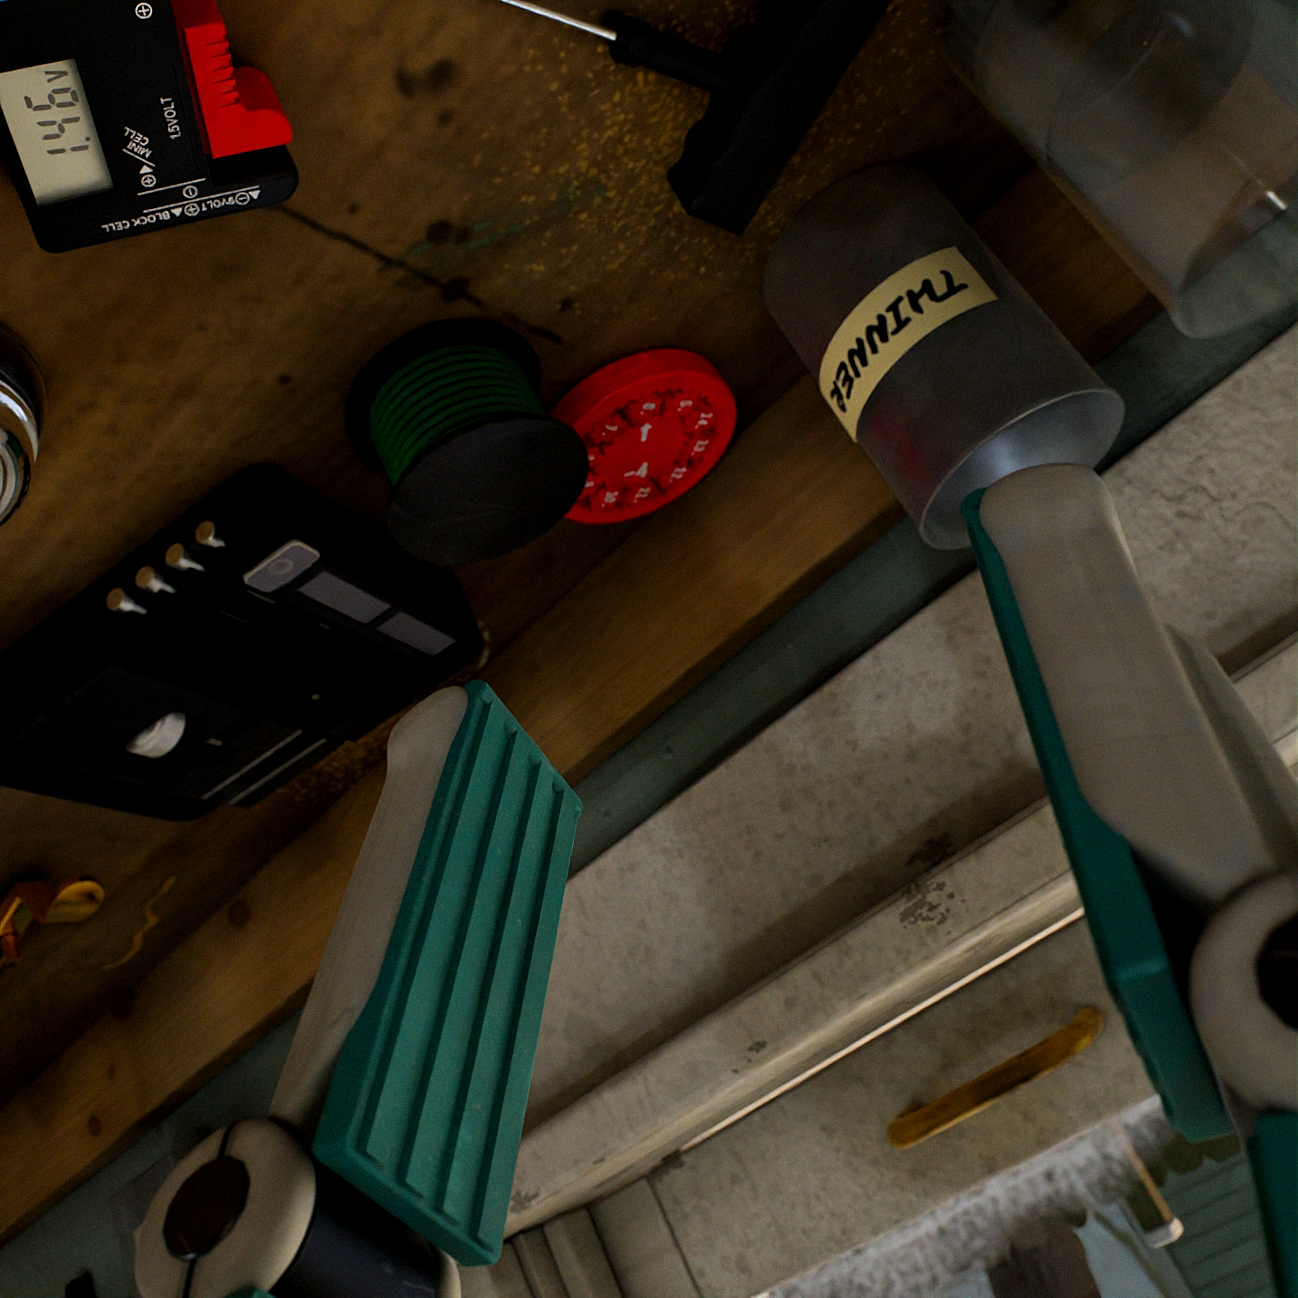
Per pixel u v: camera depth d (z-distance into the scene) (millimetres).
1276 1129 63
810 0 301
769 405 473
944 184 410
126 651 382
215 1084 646
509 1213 455
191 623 401
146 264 300
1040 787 392
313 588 386
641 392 408
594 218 353
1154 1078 82
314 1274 94
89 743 400
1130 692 89
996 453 408
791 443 463
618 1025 476
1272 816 83
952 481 408
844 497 446
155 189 258
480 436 342
